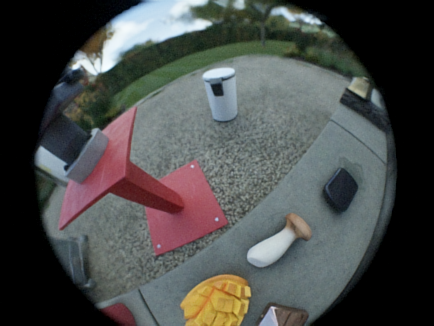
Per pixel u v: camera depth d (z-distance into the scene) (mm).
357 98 227
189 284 146
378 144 171
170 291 141
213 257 165
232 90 783
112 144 224
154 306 124
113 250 605
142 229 664
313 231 148
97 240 663
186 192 731
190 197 707
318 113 878
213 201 665
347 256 103
